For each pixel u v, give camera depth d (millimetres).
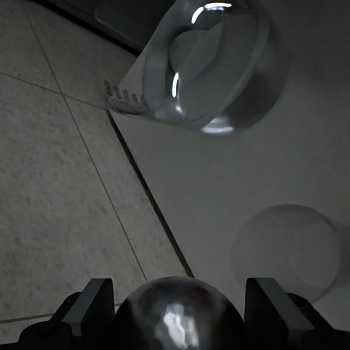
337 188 273
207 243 363
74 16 624
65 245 312
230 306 97
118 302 313
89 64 551
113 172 424
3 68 403
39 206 318
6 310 245
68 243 315
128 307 102
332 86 273
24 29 484
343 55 266
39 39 495
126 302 106
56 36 534
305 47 286
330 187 276
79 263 310
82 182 376
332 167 275
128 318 99
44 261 288
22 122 370
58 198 339
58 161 371
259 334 91
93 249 330
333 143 274
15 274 265
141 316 96
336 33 269
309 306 90
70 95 462
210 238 360
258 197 320
